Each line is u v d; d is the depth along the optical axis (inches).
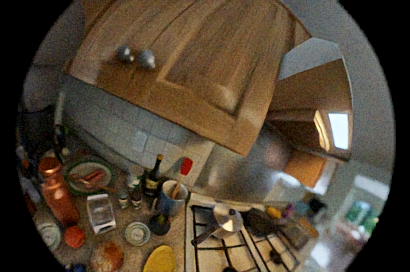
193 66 5.55
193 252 9.01
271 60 6.13
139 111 16.26
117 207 9.53
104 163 14.36
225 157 20.86
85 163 10.42
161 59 5.02
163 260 6.01
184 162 18.30
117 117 15.48
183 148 19.19
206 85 6.09
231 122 6.73
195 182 21.01
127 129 16.45
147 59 3.92
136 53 4.50
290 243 11.93
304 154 20.36
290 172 22.95
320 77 4.10
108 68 4.23
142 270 3.69
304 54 4.13
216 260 8.39
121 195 9.40
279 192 28.61
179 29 4.56
